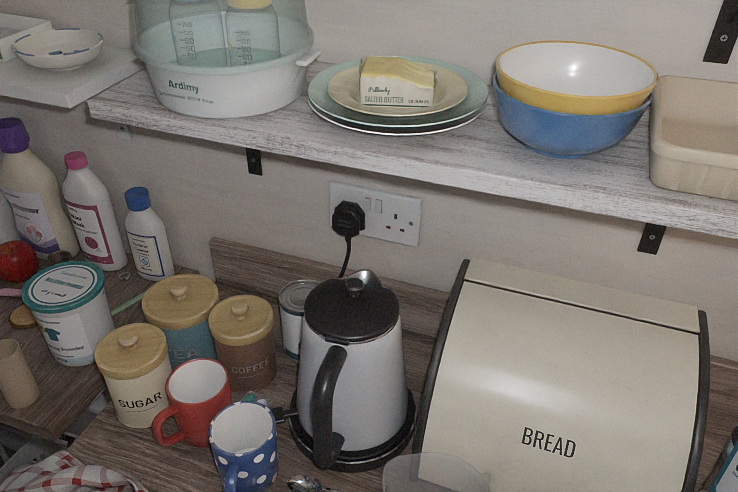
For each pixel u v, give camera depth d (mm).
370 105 672
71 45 906
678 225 557
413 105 667
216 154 990
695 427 696
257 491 787
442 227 917
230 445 824
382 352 745
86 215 1083
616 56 637
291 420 863
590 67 656
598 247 847
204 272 1163
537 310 795
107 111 718
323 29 808
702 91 662
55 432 888
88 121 1047
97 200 1067
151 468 827
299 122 681
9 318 1045
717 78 682
